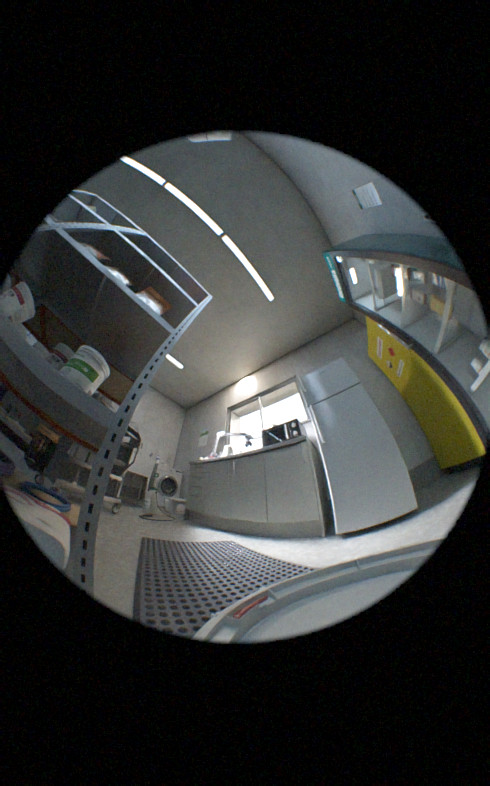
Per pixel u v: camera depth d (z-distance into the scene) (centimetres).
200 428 330.1
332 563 23.7
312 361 228.1
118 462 101.1
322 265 150.8
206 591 15.7
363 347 169.3
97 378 27.9
